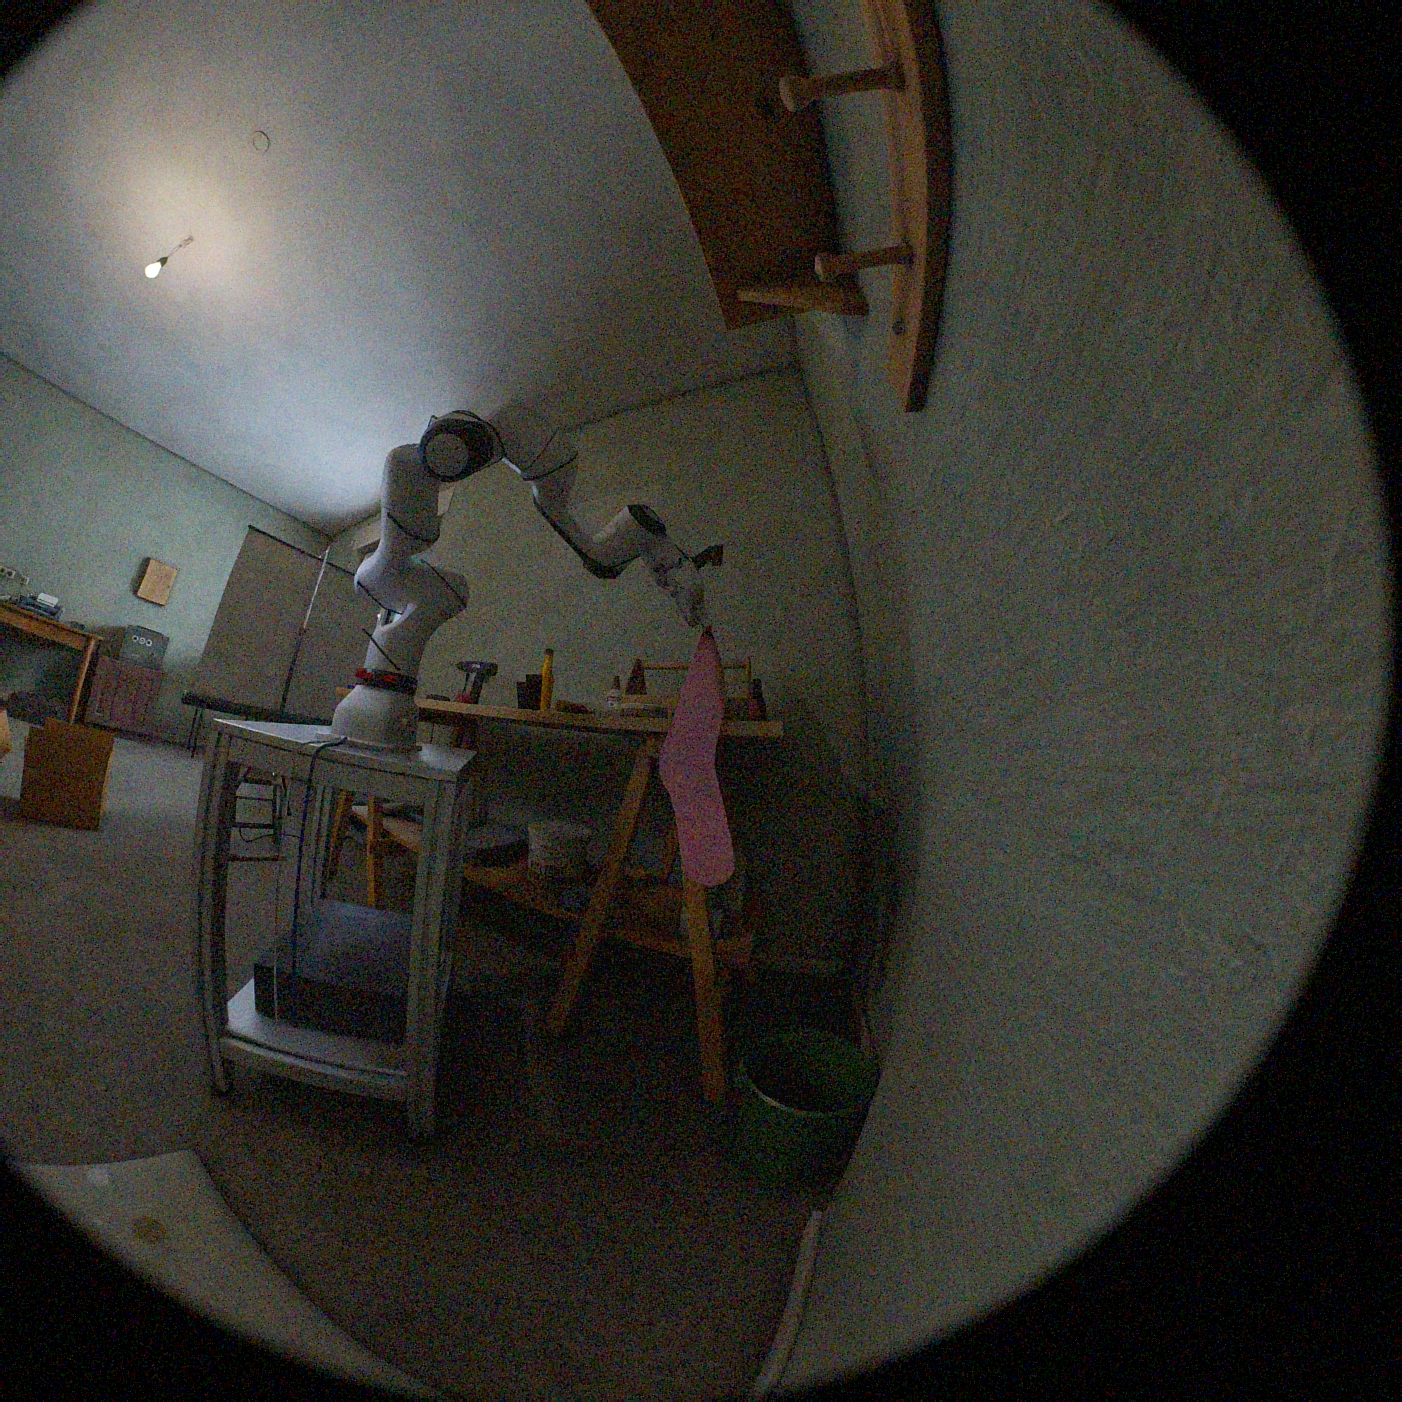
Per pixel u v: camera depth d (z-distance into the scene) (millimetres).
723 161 251
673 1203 207
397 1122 303
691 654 1397
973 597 212
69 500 1548
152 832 890
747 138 222
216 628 1419
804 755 1090
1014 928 116
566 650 1685
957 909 189
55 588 1488
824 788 1026
